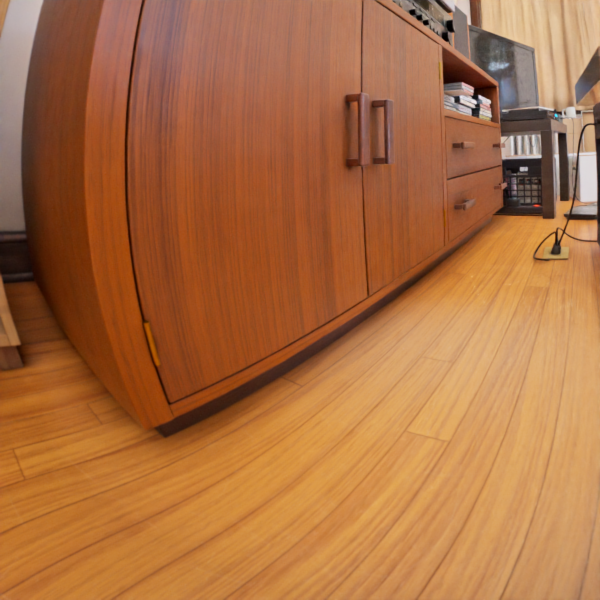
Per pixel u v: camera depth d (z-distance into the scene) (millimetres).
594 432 243
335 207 468
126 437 170
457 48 1401
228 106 325
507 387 354
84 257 188
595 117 955
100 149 203
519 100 2028
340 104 501
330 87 483
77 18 242
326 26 482
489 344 471
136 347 189
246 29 350
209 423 244
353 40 543
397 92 667
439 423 292
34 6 510
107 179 205
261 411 288
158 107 254
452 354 448
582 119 2786
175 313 234
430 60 834
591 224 1237
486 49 1866
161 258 236
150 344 199
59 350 262
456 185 936
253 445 226
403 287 708
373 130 578
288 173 394
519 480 193
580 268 780
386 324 552
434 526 142
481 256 957
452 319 569
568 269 784
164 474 142
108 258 193
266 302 332
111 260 195
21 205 462
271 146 374
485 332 512
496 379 375
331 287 436
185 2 280
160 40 257
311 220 421
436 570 91
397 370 406
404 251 637
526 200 1678
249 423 262
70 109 217
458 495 181
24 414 108
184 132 276
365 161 491
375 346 474
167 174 256
